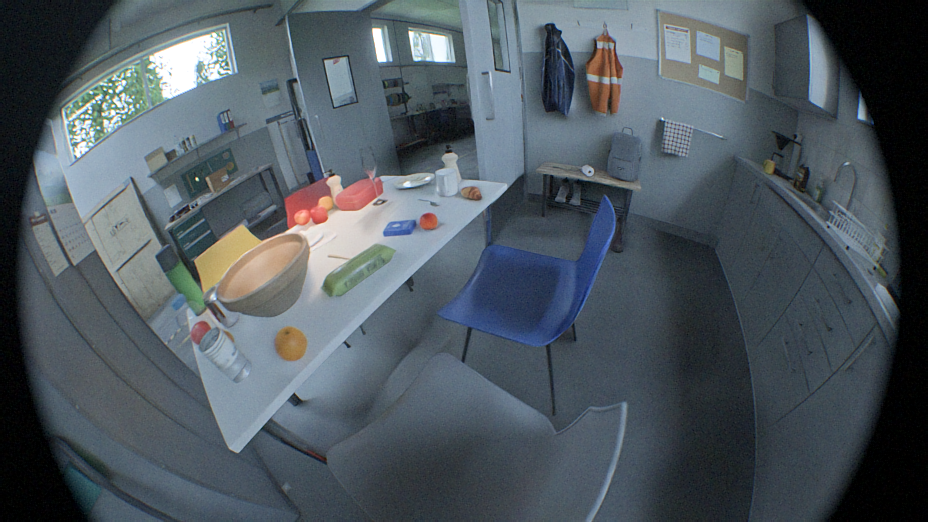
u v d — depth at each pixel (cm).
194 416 59.2
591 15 114.0
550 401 102.4
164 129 161.5
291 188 388.8
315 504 71.6
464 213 83.7
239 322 55.1
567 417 95.0
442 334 140.2
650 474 65.9
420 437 57.6
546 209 240.9
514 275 101.2
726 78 82.5
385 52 443.9
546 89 176.5
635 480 66.4
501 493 44.1
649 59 114.5
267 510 52.4
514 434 54.8
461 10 94.2
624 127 154.5
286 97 312.7
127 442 17.2
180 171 209.1
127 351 37.6
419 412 62.8
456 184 95.8
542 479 40.3
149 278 188.1
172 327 165.7
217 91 208.3
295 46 159.4
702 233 168.0
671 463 65.8
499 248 112.5
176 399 54.3
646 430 80.8
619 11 99.9
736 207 119.2
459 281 172.8
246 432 32.0
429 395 66.1
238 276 56.0
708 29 66.3
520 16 141.0
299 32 153.1
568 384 107.0
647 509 55.4
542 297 90.8
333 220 96.4
